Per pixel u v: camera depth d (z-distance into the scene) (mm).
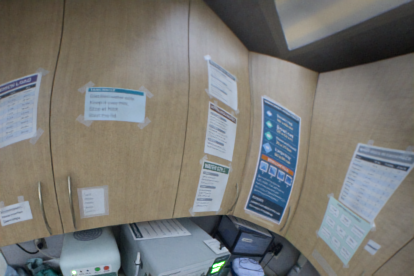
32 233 395
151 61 164
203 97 277
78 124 266
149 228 677
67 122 252
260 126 340
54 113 222
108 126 295
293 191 416
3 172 254
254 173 506
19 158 256
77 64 130
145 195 464
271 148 376
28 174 294
